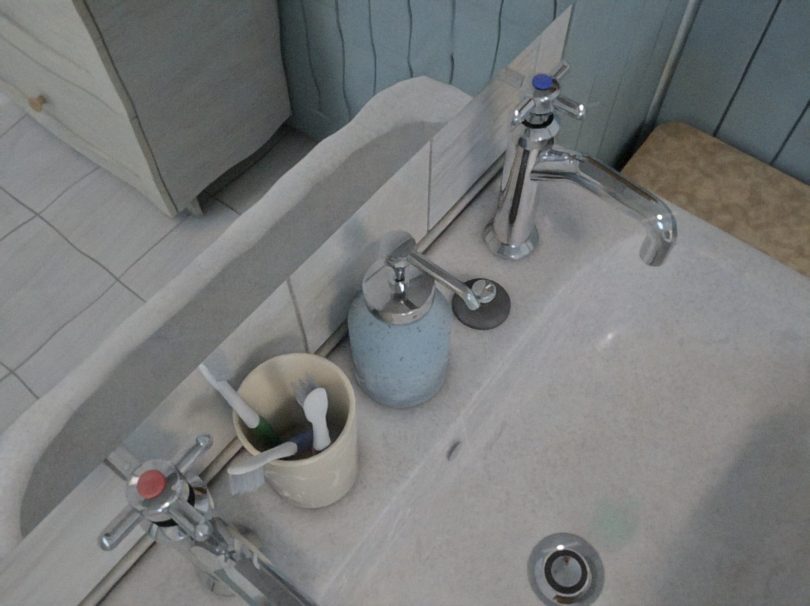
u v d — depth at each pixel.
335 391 0.470
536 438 0.669
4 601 0.382
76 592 0.444
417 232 0.592
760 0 0.872
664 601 0.595
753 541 0.614
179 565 0.481
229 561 0.357
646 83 0.996
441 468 0.571
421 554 0.606
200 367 0.349
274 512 0.500
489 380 0.558
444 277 0.409
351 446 0.447
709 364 0.678
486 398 0.577
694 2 0.942
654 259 0.510
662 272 0.655
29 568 0.386
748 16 0.897
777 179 0.998
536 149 0.502
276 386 0.469
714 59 0.971
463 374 0.556
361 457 0.521
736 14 0.905
